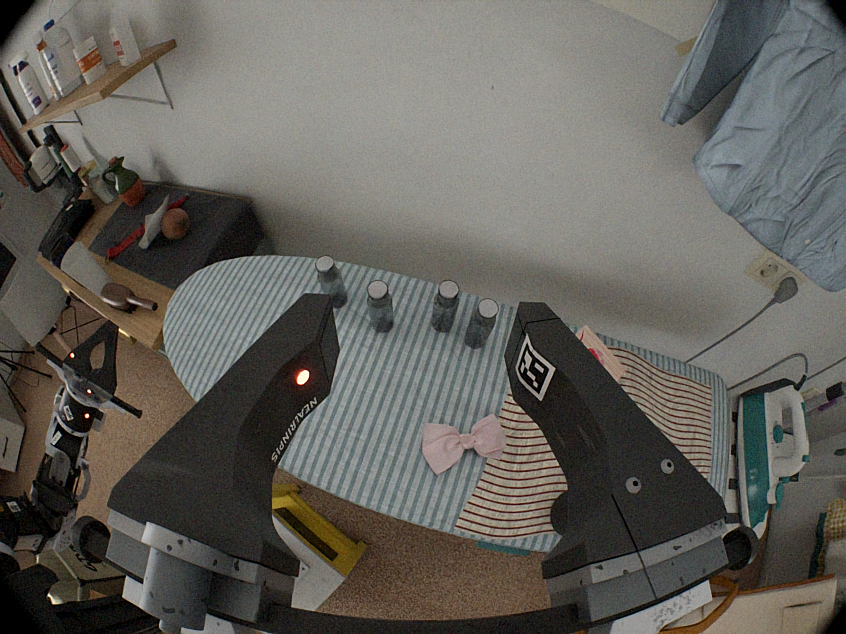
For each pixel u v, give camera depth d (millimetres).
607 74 298
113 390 283
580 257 592
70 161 611
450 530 381
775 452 360
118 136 597
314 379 93
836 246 210
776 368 608
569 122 377
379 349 492
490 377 481
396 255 775
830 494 627
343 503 1124
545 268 654
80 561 553
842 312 344
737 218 280
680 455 62
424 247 719
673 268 519
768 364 612
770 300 454
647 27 222
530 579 1002
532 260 646
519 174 483
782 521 896
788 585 365
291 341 86
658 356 509
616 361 427
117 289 529
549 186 483
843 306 333
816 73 89
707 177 259
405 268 811
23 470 819
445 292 427
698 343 670
